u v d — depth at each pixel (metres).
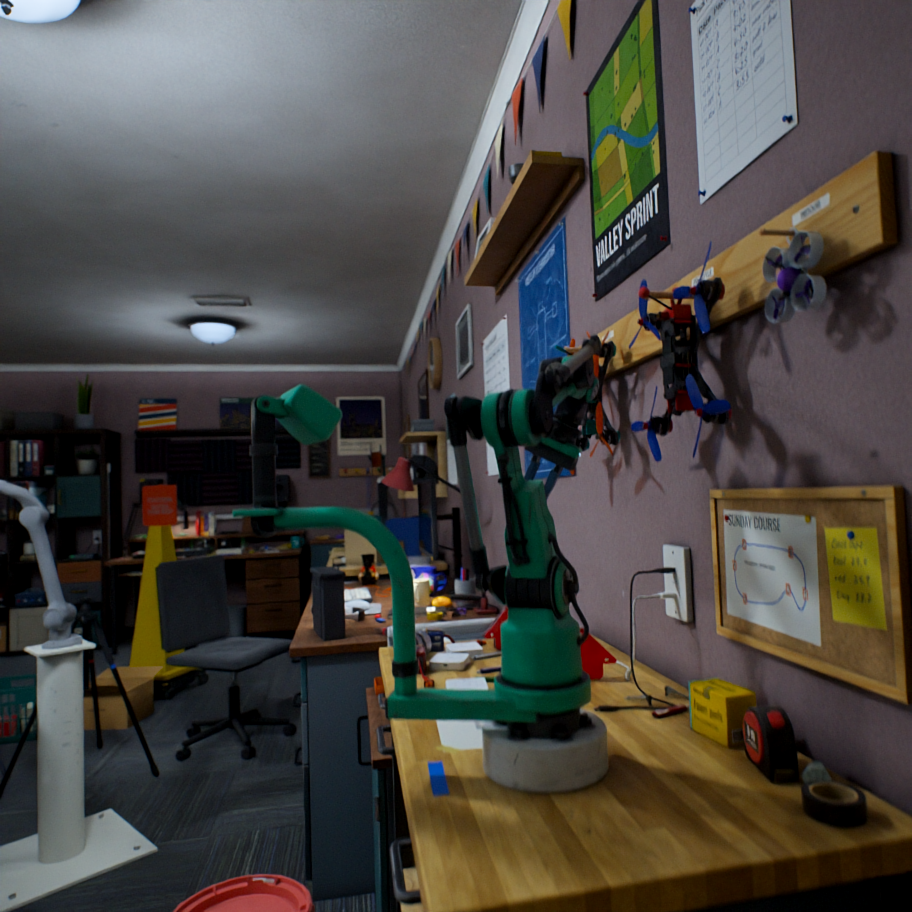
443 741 0.857
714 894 0.549
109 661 2.941
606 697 1.012
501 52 1.930
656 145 1.124
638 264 1.199
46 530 5.866
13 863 2.212
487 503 2.601
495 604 2.505
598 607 1.454
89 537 5.929
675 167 1.066
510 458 0.737
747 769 0.739
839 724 0.737
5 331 4.754
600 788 0.706
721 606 0.950
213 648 3.270
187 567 3.356
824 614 0.743
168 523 4.247
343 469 6.369
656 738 0.840
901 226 0.637
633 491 1.258
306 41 1.854
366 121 2.260
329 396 6.397
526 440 0.707
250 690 4.171
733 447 0.927
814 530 0.755
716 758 0.772
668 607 1.104
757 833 0.604
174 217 2.963
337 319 4.755
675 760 0.771
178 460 6.089
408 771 0.769
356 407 6.440
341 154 2.471
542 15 1.714
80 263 3.481
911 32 0.620
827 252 0.709
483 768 0.761
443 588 3.097
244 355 5.819
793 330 0.795
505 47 1.909
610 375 1.335
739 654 0.926
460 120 2.274
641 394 1.212
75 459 5.939
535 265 1.857
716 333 0.961
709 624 1.002
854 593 0.697
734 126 0.900
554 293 1.693
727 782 0.709
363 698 2.014
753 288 0.840
